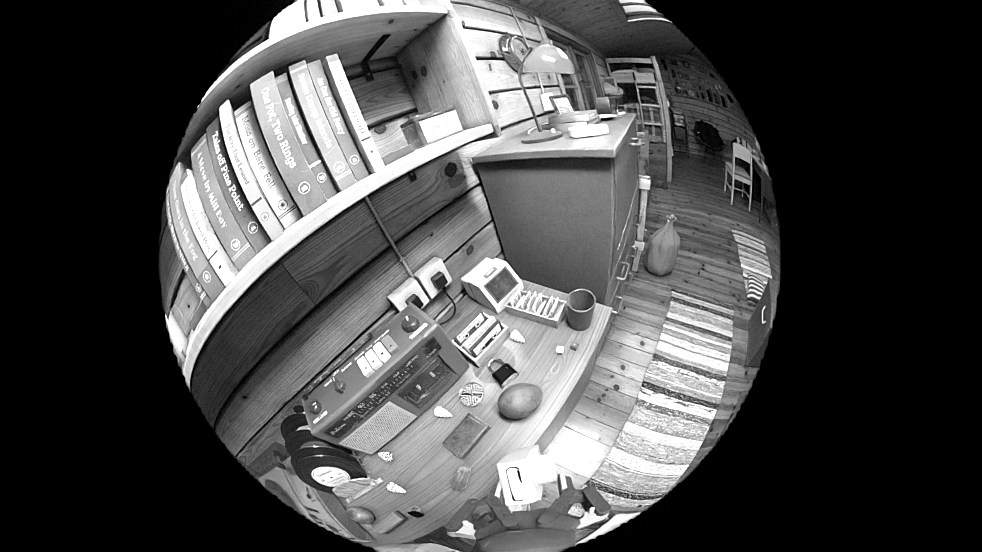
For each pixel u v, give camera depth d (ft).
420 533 0.530
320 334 1.402
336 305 1.473
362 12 0.490
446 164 1.913
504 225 2.382
